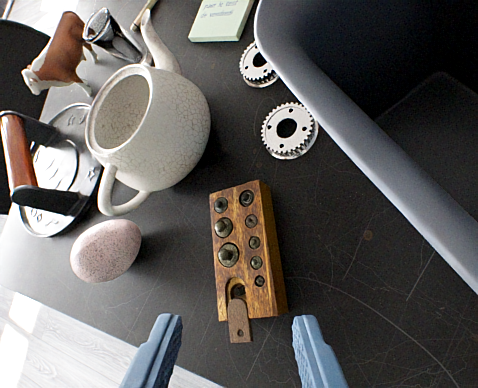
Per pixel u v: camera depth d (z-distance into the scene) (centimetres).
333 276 22.2
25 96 74.7
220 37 33.9
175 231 30.6
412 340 18.9
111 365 125.6
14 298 173.0
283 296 22.9
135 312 30.5
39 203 36.0
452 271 18.8
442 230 8.0
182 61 37.0
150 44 29.5
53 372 141.6
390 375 19.0
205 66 34.7
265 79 29.2
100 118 30.7
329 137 25.1
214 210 26.0
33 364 150.0
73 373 135.1
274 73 28.9
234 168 29.0
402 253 20.4
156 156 25.8
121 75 28.6
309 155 25.6
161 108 24.9
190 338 26.6
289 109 26.5
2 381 158.7
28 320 161.2
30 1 287.2
